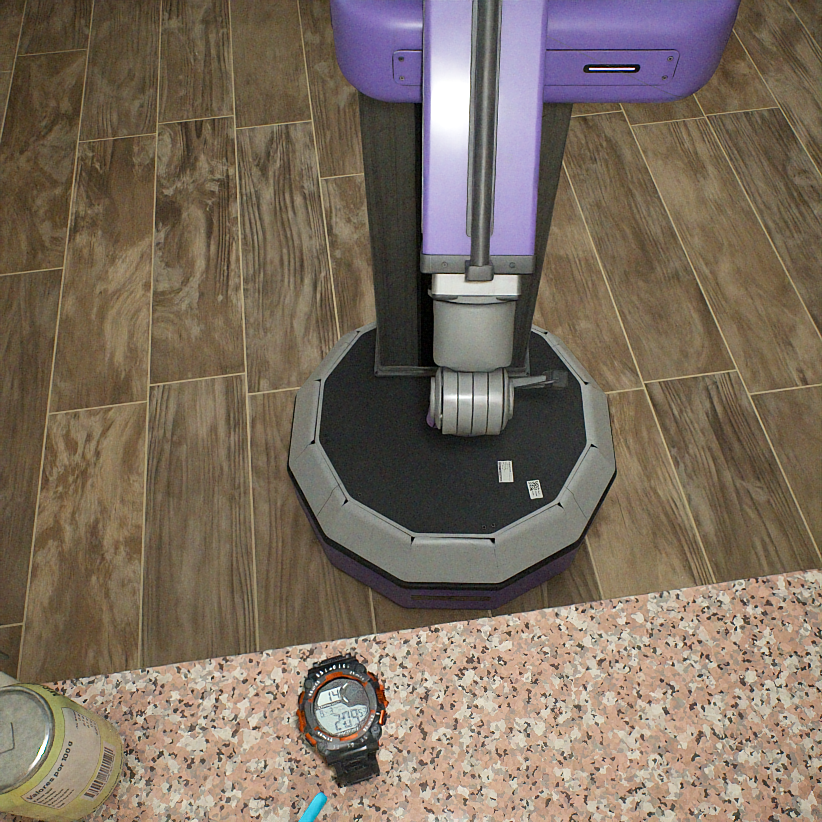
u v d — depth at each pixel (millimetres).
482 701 540
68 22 2499
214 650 1458
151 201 2074
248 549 1561
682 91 687
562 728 530
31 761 421
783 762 517
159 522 1594
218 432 1702
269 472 1649
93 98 2299
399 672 551
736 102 2239
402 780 515
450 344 690
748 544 1547
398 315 1326
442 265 647
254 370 1785
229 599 1508
